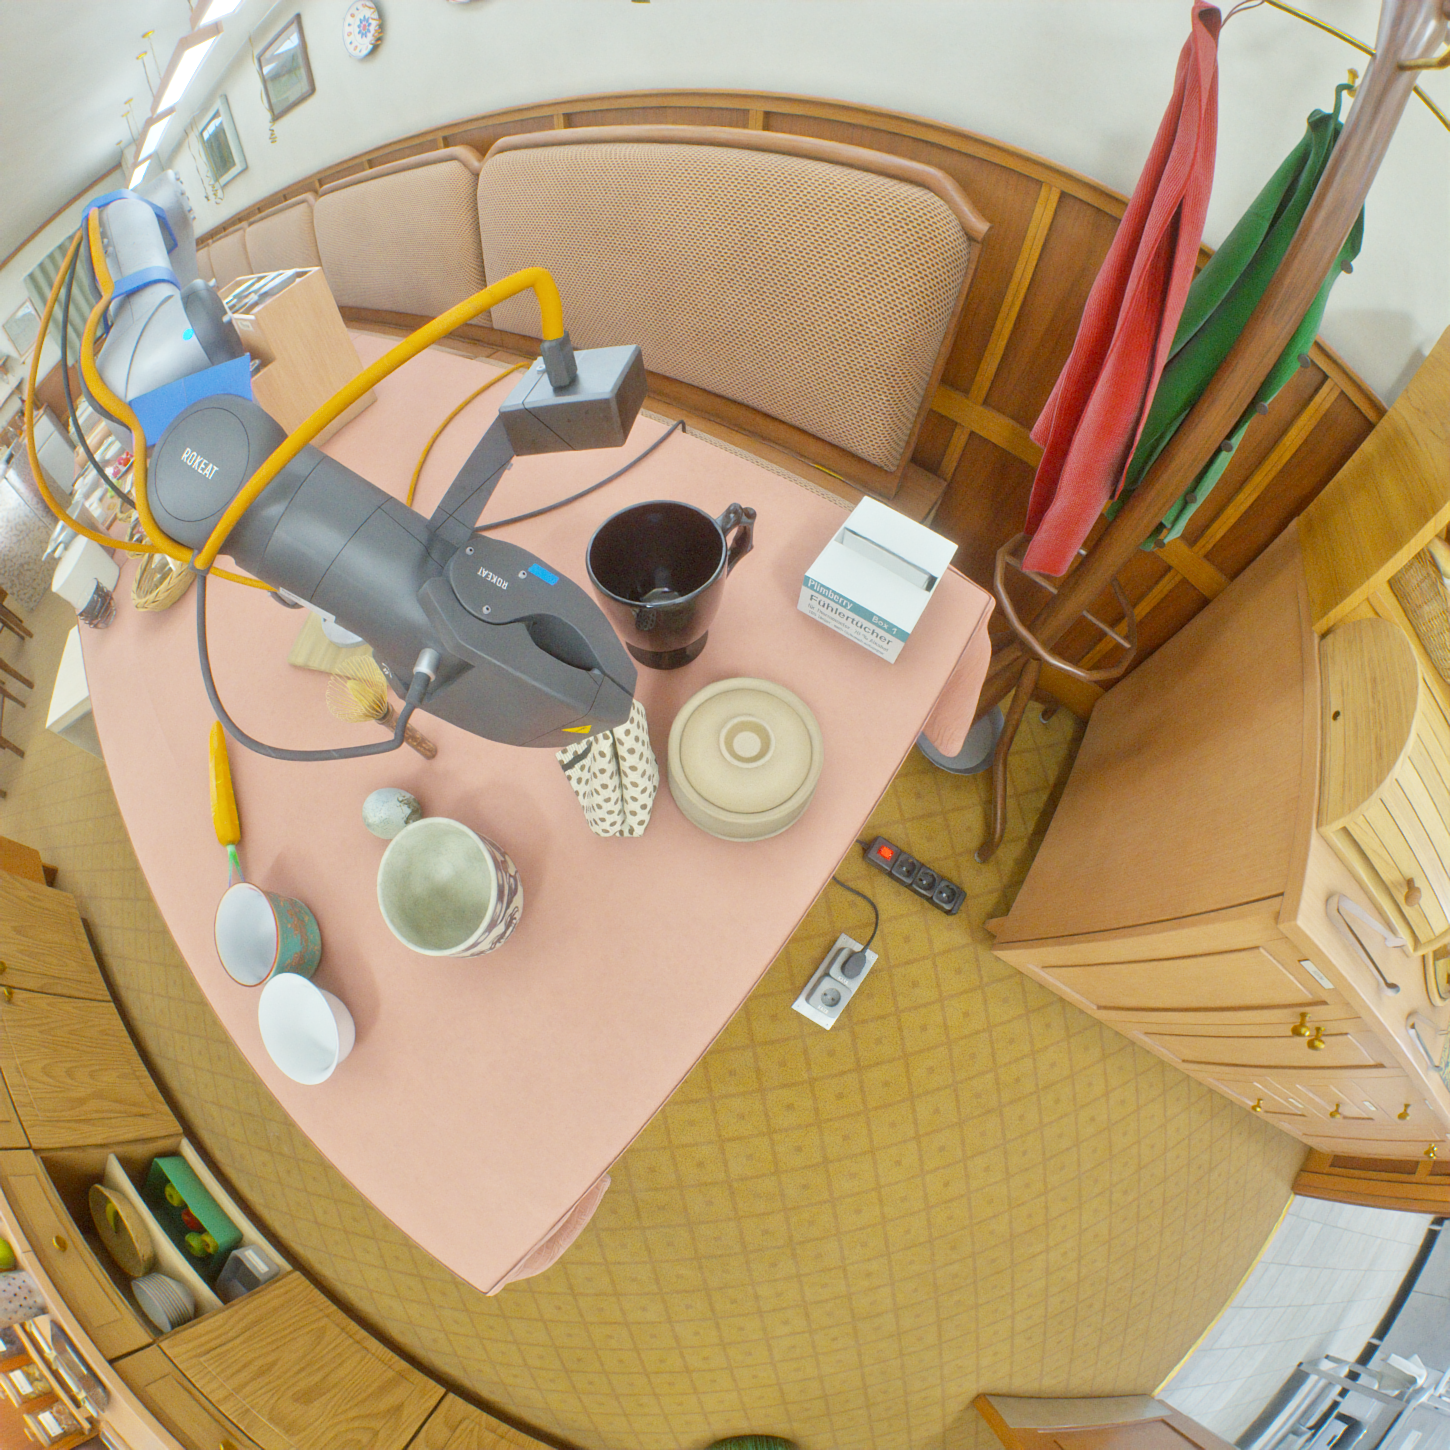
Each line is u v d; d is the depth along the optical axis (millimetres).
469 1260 273
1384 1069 275
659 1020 367
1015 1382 568
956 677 640
